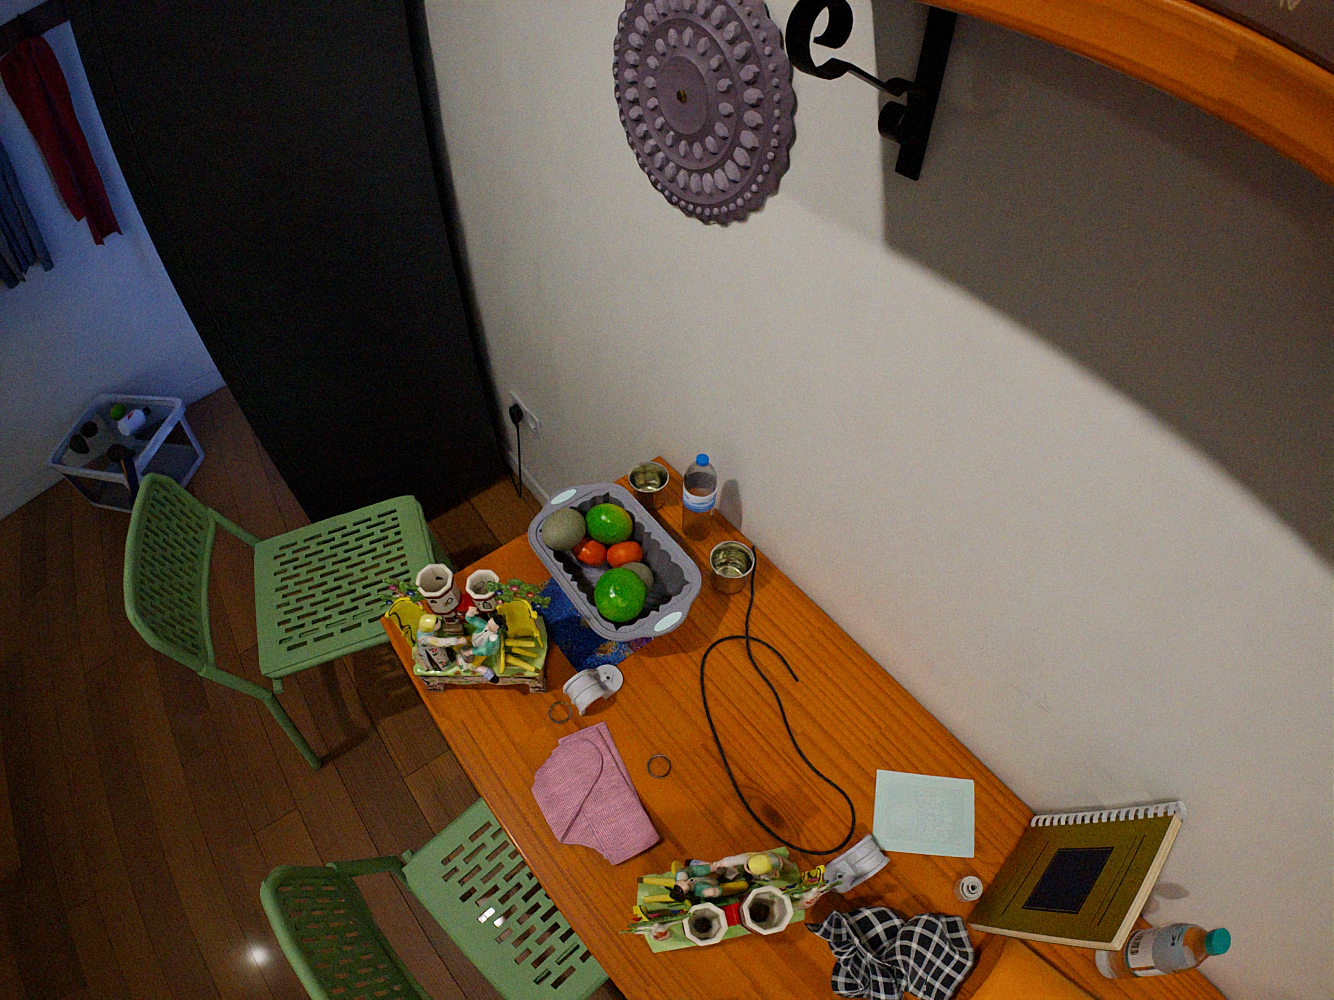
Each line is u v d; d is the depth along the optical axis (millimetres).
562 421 1465
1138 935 534
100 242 1600
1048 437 492
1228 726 437
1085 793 633
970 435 563
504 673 779
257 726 1453
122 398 1910
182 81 773
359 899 784
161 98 765
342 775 1398
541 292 1201
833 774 770
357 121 1046
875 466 694
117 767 1307
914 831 714
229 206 978
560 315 1182
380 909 1198
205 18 729
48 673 1444
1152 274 356
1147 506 438
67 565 1712
